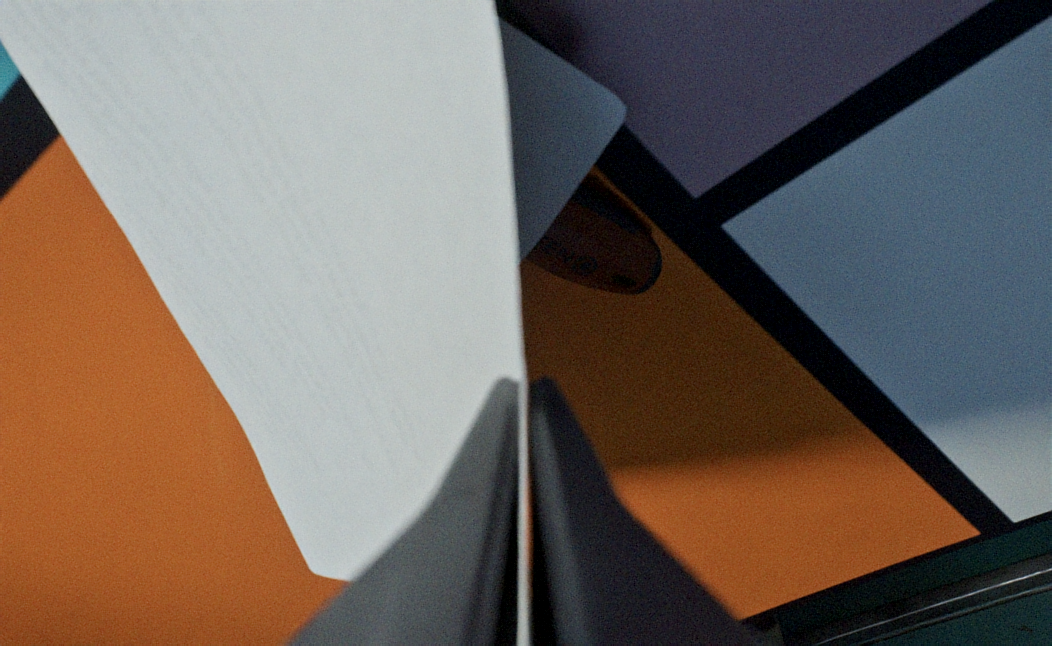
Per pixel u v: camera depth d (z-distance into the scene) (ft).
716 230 0.876
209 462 1.129
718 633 0.177
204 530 1.246
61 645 1.474
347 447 0.625
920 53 0.745
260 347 0.650
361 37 0.420
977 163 0.831
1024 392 1.088
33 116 0.757
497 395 0.293
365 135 0.447
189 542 1.268
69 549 1.263
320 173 0.500
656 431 1.121
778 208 0.859
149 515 1.211
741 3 0.704
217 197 0.584
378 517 0.633
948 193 0.855
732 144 0.801
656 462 1.172
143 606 1.397
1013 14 0.726
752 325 0.981
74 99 0.603
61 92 0.606
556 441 0.259
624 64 0.738
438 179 0.388
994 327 0.999
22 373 0.990
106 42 0.558
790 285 0.937
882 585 4.427
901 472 1.209
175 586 1.357
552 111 0.631
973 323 0.993
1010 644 3.932
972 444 1.165
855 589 4.509
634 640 0.175
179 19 0.523
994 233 0.896
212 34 0.515
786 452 1.166
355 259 0.506
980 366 1.049
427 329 0.450
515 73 0.618
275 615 1.445
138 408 1.044
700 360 1.022
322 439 0.654
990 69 0.760
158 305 0.922
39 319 0.931
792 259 0.909
